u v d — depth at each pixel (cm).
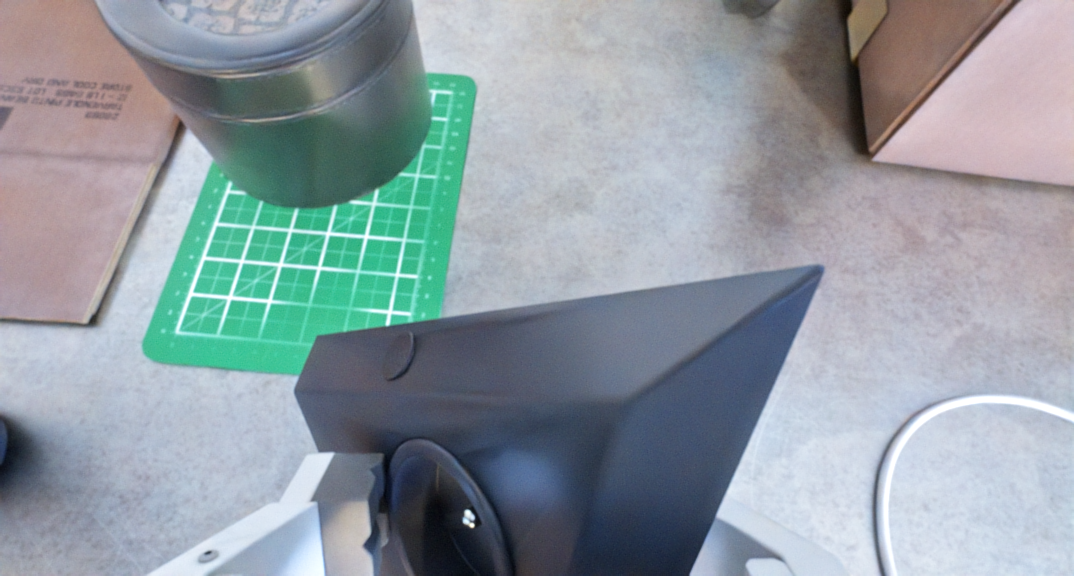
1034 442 33.6
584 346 7.4
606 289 37.0
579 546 7.4
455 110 42.3
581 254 38.0
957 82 34.1
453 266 37.4
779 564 7.9
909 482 32.4
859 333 36.1
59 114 40.6
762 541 8.4
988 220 39.9
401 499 10.7
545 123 42.4
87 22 44.3
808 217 39.6
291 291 36.0
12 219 37.0
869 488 32.2
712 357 6.1
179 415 32.9
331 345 13.2
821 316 36.5
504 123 42.3
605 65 45.0
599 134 42.1
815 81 44.9
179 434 32.5
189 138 41.1
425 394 9.5
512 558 8.4
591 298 7.7
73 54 42.9
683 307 6.5
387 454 10.7
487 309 36.2
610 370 6.9
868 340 35.9
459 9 47.2
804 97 44.2
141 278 36.4
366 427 11.1
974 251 38.8
